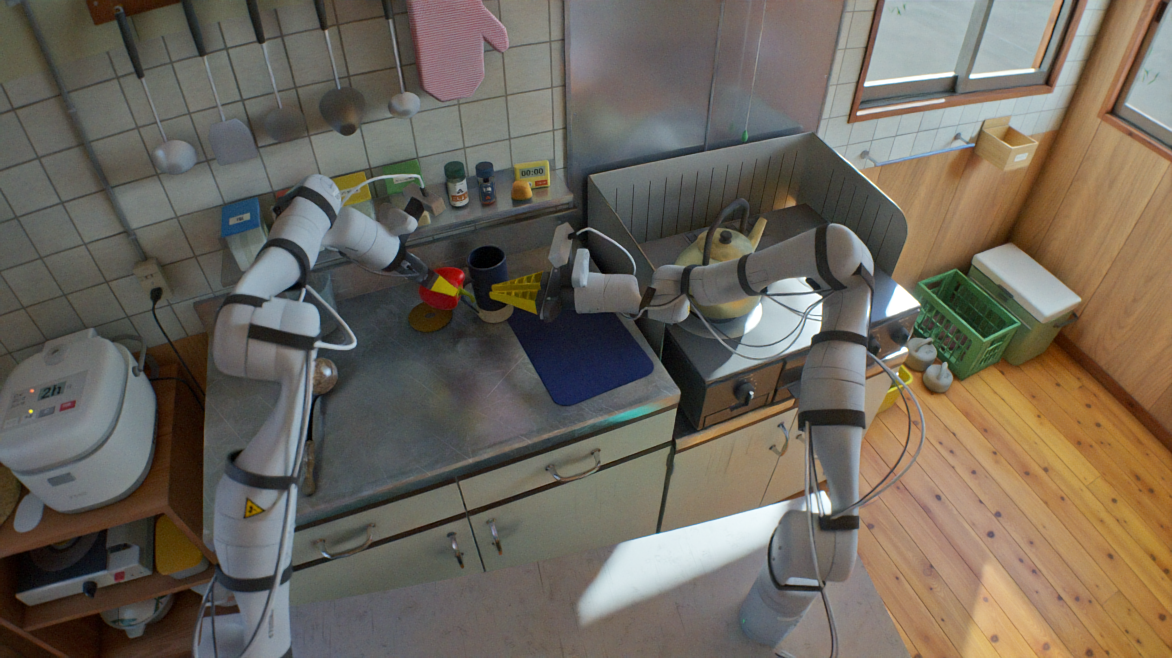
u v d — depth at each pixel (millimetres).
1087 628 1532
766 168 1637
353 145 1185
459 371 1234
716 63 1383
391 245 1012
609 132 1400
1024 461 1978
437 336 1305
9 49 798
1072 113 2061
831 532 777
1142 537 1727
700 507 1607
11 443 878
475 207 1301
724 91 1445
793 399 1410
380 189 1271
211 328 1292
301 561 1086
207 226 1160
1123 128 1879
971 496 1889
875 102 1729
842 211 1590
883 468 1981
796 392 1332
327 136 1151
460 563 1217
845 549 765
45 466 912
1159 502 1817
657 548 1109
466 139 1277
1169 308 1883
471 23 1075
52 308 1108
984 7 1621
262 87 1039
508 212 1300
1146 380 2027
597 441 1199
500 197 1329
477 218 1279
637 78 1335
